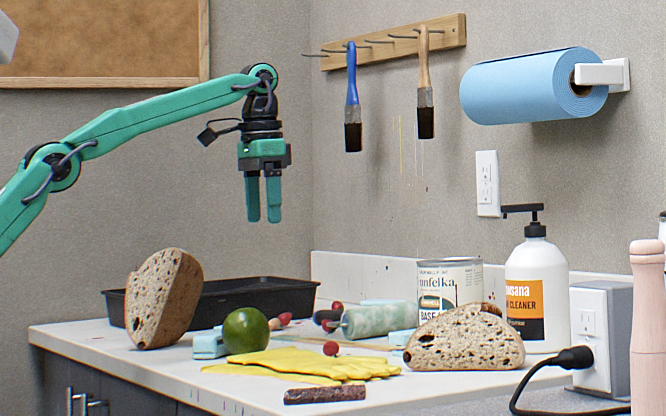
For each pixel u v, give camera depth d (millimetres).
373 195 2629
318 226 2842
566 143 2077
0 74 2515
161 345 2079
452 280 2036
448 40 2365
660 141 1883
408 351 1740
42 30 2570
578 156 2049
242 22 2826
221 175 2757
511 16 2225
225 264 2739
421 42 2342
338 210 2762
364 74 2683
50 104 2575
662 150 1878
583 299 1516
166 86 2691
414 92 2502
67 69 2588
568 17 2085
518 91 1960
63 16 2596
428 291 2043
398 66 2560
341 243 2744
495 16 2268
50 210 2550
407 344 1742
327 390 1563
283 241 2819
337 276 2708
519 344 1712
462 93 2095
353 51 2582
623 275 1927
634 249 1158
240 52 2815
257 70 2070
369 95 2660
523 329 1851
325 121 2831
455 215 2357
